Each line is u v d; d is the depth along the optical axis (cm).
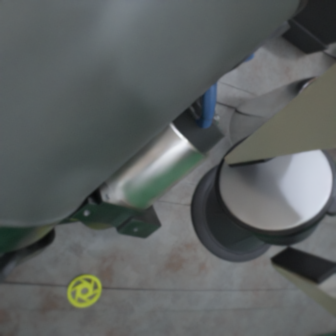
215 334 32.9
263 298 35.4
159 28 8.5
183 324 31.3
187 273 31.5
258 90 35.4
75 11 7.7
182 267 31.3
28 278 25.2
